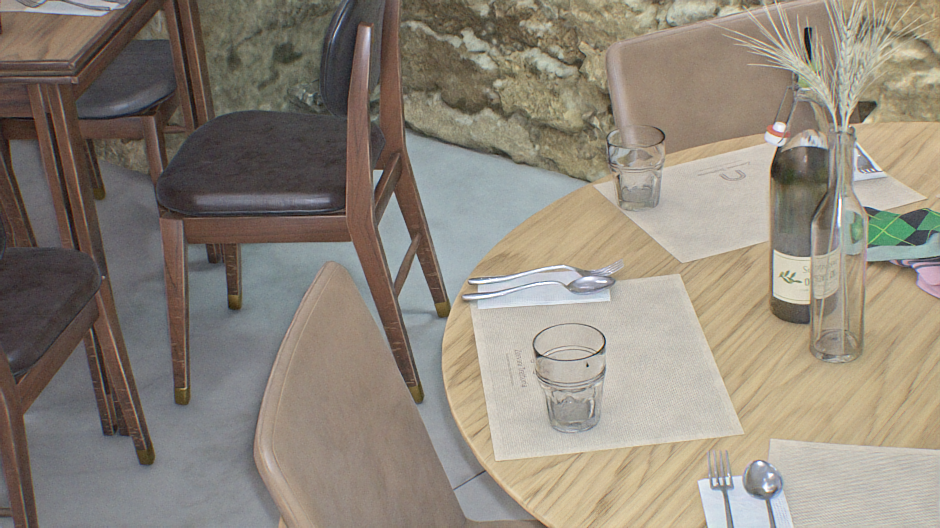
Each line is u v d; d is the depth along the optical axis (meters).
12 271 2.931
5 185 3.719
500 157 4.340
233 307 3.716
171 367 3.531
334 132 3.384
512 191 4.156
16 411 2.700
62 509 3.109
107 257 4.007
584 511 1.730
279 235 3.198
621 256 2.213
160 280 3.882
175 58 3.688
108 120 3.687
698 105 2.694
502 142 4.300
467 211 4.077
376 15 3.114
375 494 1.962
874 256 2.144
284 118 3.455
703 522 1.698
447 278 3.784
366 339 2.061
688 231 2.260
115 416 3.285
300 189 3.157
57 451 3.282
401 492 2.039
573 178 4.195
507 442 1.850
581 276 2.166
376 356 2.074
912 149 2.433
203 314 3.723
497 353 2.019
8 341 2.731
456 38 4.280
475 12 4.158
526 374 1.972
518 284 2.159
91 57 2.938
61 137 3.003
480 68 4.226
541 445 1.840
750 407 1.875
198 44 3.683
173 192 3.178
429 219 4.054
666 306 2.087
